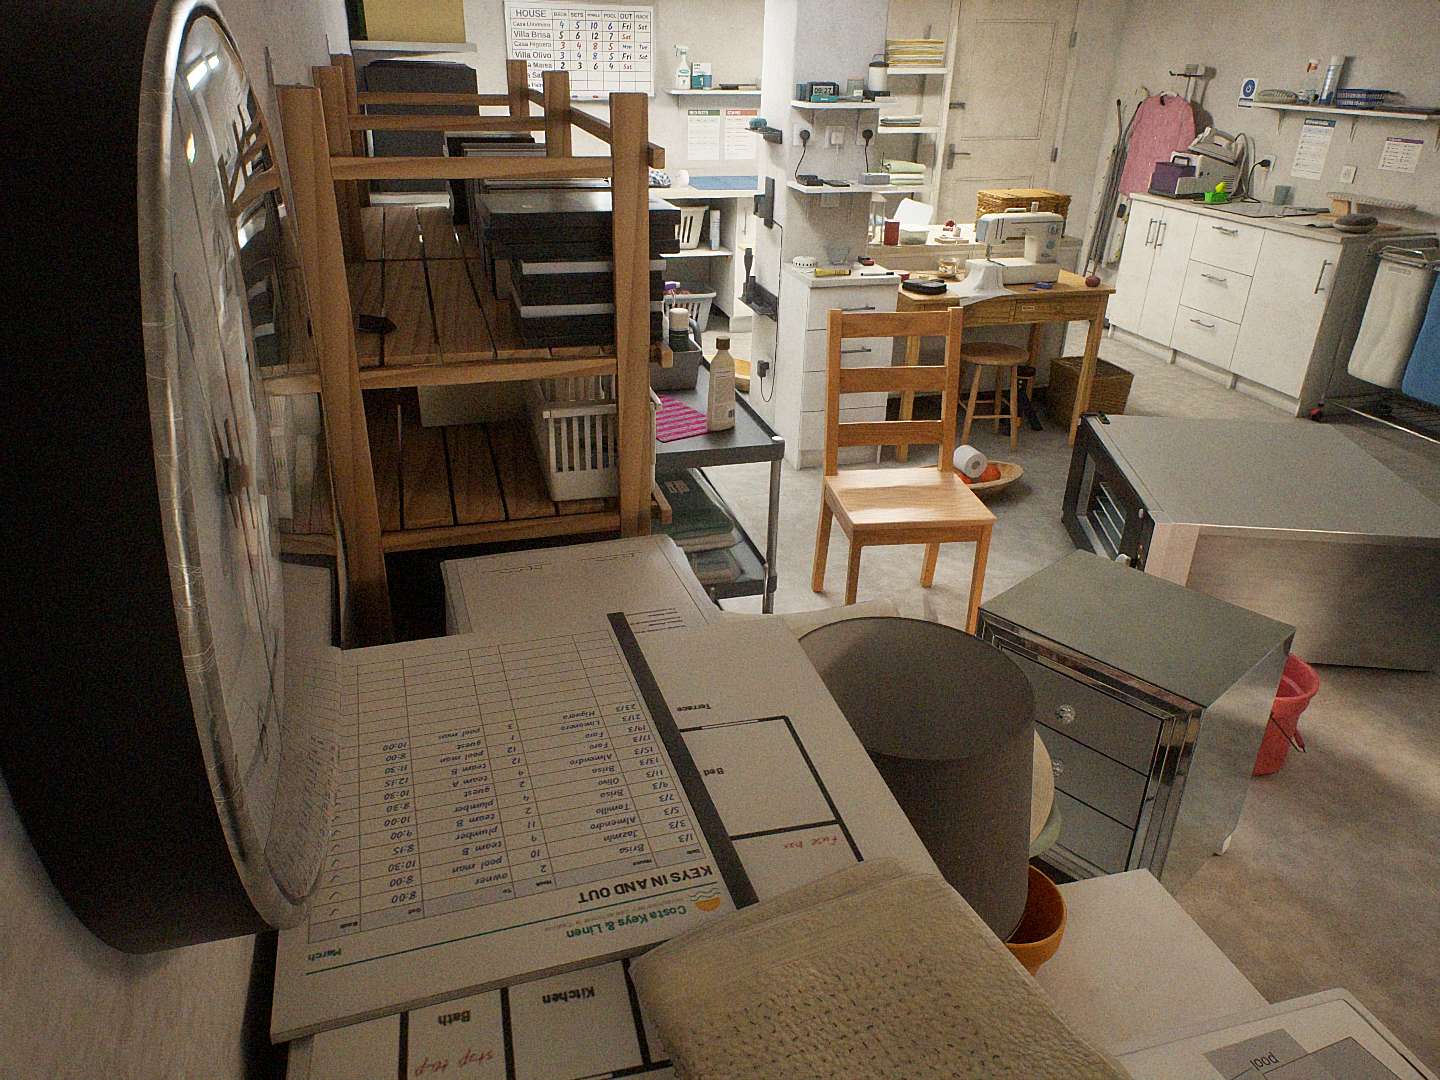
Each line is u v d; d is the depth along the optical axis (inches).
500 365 40.08
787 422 184.04
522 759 23.26
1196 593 93.20
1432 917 92.08
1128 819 85.32
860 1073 15.79
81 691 8.82
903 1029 16.50
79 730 8.95
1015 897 39.29
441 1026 17.32
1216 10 249.15
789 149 170.78
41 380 8.43
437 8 108.35
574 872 20.16
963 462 168.59
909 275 184.40
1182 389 228.29
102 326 8.58
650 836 21.10
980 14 269.09
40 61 9.41
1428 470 187.22
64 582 8.56
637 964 18.12
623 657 27.14
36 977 9.59
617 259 39.50
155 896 10.34
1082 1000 48.32
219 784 9.54
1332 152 222.08
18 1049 9.13
